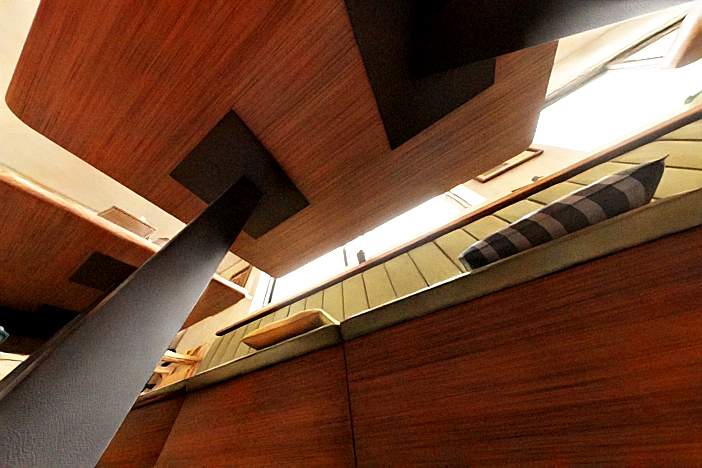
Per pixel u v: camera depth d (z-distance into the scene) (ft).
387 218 1.815
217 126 1.113
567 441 0.668
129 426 2.300
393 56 0.985
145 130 1.103
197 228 0.791
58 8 0.777
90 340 0.417
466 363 0.955
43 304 2.143
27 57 0.859
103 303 0.466
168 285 0.600
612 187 0.999
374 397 1.080
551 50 1.057
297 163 1.341
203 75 0.967
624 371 0.696
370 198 1.627
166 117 1.071
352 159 1.367
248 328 4.009
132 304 0.505
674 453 0.562
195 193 1.392
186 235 0.733
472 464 0.747
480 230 2.473
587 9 0.375
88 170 5.193
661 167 0.918
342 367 1.299
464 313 1.104
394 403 1.011
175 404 2.076
